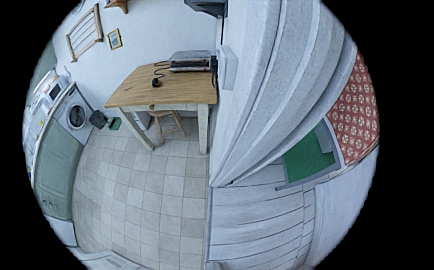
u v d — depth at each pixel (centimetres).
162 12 43.1
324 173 34.0
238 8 11.7
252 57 9.2
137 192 88.7
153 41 64.1
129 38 56.9
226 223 73.8
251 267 37.9
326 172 32.5
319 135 87.3
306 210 64.0
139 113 109.9
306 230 47.2
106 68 76.6
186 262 48.8
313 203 65.8
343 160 20.3
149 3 33.3
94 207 68.2
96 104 120.6
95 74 78.5
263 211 76.2
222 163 34.5
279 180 91.7
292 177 71.3
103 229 54.6
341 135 23.0
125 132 129.5
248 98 12.8
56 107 48.4
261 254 47.0
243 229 68.5
